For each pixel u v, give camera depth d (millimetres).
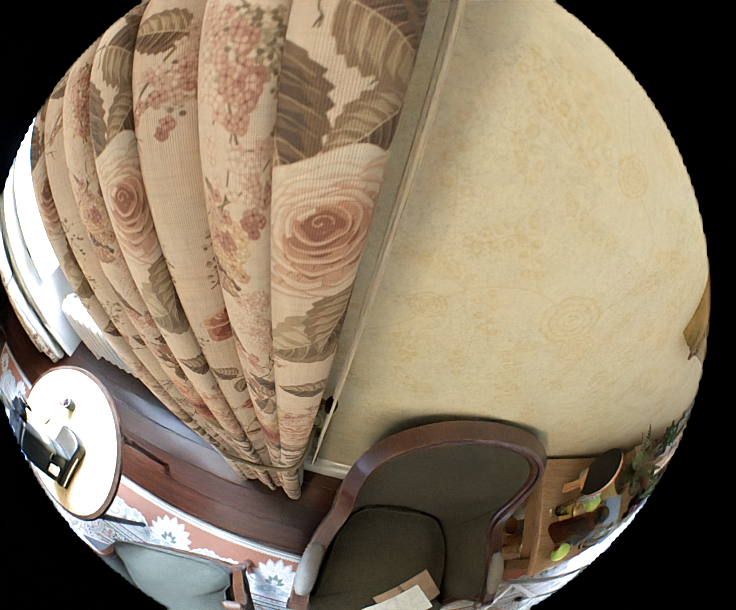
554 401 465
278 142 99
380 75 80
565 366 387
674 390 368
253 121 90
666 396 392
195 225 150
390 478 610
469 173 236
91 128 90
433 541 729
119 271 173
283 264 141
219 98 85
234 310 177
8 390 737
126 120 92
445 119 207
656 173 149
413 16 65
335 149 99
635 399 419
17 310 779
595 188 201
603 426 525
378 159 109
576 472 623
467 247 290
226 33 65
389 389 530
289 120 91
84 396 673
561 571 689
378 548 693
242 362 236
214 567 552
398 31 68
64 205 138
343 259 144
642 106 103
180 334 206
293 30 66
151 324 221
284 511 1058
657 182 155
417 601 531
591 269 262
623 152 161
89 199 126
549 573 725
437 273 323
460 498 681
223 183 111
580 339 340
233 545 878
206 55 74
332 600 532
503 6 112
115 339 250
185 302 190
